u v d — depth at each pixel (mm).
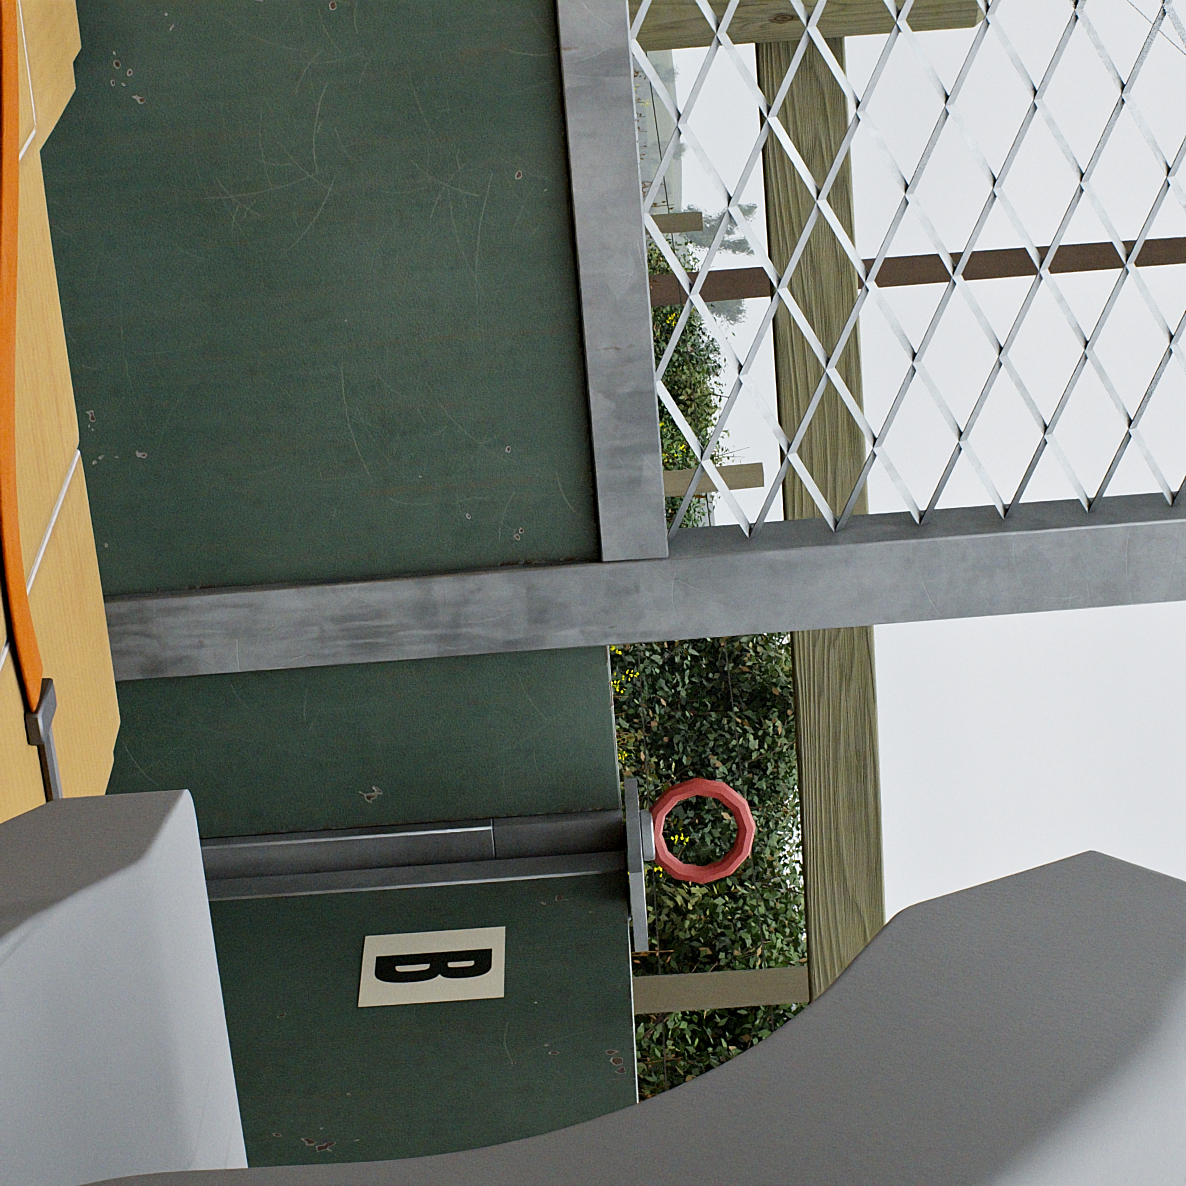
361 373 1355
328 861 1438
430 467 1373
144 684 1412
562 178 1323
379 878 1424
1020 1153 183
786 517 3134
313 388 1358
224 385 1357
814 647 3188
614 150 1312
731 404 1375
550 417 1364
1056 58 1315
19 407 1088
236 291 1341
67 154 1316
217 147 1316
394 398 1360
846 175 2997
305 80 1305
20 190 1117
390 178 1322
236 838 1441
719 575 1387
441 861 1438
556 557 1389
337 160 1319
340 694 1414
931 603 1393
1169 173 1334
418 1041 1289
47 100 1184
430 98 1309
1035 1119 188
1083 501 1393
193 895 262
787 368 3072
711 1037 19967
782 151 2988
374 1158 1208
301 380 1356
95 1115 235
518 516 1382
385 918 1390
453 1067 1267
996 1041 199
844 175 2997
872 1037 199
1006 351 1366
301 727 1420
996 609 1394
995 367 1368
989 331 1362
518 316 1346
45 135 1197
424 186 1323
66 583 1155
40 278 1147
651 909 20530
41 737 1058
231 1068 275
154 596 1390
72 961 230
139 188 1322
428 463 1372
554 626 1396
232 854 1436
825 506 1394
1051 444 1382
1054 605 1394
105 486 1374
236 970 1356
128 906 237
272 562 1389
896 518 1406
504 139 1316
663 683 24423
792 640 3187
